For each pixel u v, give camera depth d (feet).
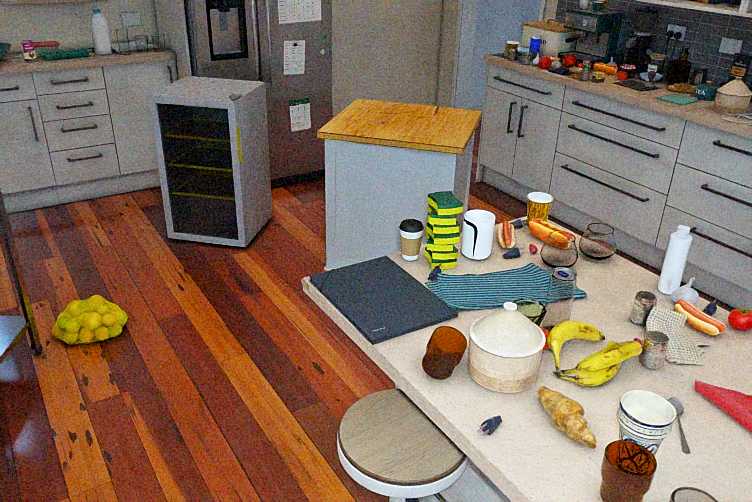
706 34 12.173
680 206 11.243
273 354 9.622
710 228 10.868
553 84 13.014
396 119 10.992
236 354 9.604
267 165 13.091
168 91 11.678
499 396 4.401
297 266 11.949
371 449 5.299
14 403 8.595
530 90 13.573
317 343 9.883
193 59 13.322
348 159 10.506
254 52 13.354
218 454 7.874
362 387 9.010
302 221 13.629
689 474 3.836
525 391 4.452
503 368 4.332
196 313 10.529
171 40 13.945
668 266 5.507
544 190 13.883
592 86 12.126
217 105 11.263
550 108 13.222
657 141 11.333
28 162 13.289
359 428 5.507
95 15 13.232
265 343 9.856
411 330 5.038
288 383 9.052
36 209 13.866
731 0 10.933
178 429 8.230
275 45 13.718
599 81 12.282
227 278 11.519
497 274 5.836
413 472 5.095
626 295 5.584
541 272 5.822
